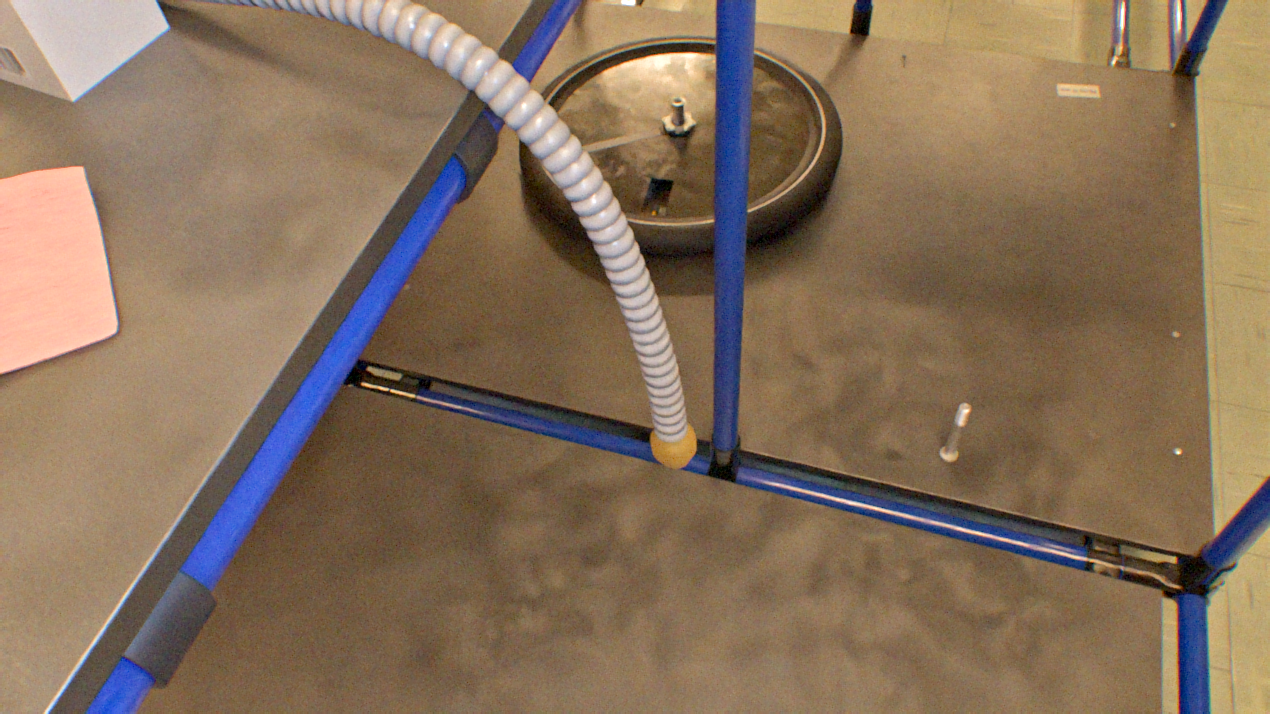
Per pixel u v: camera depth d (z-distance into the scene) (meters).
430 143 0.320
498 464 1.124
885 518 1.076
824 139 1.384
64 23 0.335
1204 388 1.131
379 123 0.329
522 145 1.423
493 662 0.977
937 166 1.397
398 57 0.352
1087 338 1.187
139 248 0.297
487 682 0.965
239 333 0.273
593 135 1.434
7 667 0.215
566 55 1.622
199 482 0.242
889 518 1.075
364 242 0.293
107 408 0.259
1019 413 1.125
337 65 0.351
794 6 1.944
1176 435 1.094
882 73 1.540
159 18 0.368
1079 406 1.126
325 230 0.297
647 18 1.676
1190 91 1.467
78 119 0.340
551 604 1.012
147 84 0.351
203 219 0.304
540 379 1.198
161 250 0.296
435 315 1.275
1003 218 1.323
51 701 0.209
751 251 1.313
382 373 1.417
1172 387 1.135
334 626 1.011
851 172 1.400
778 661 0.960
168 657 0.244
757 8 1.947
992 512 1.057
